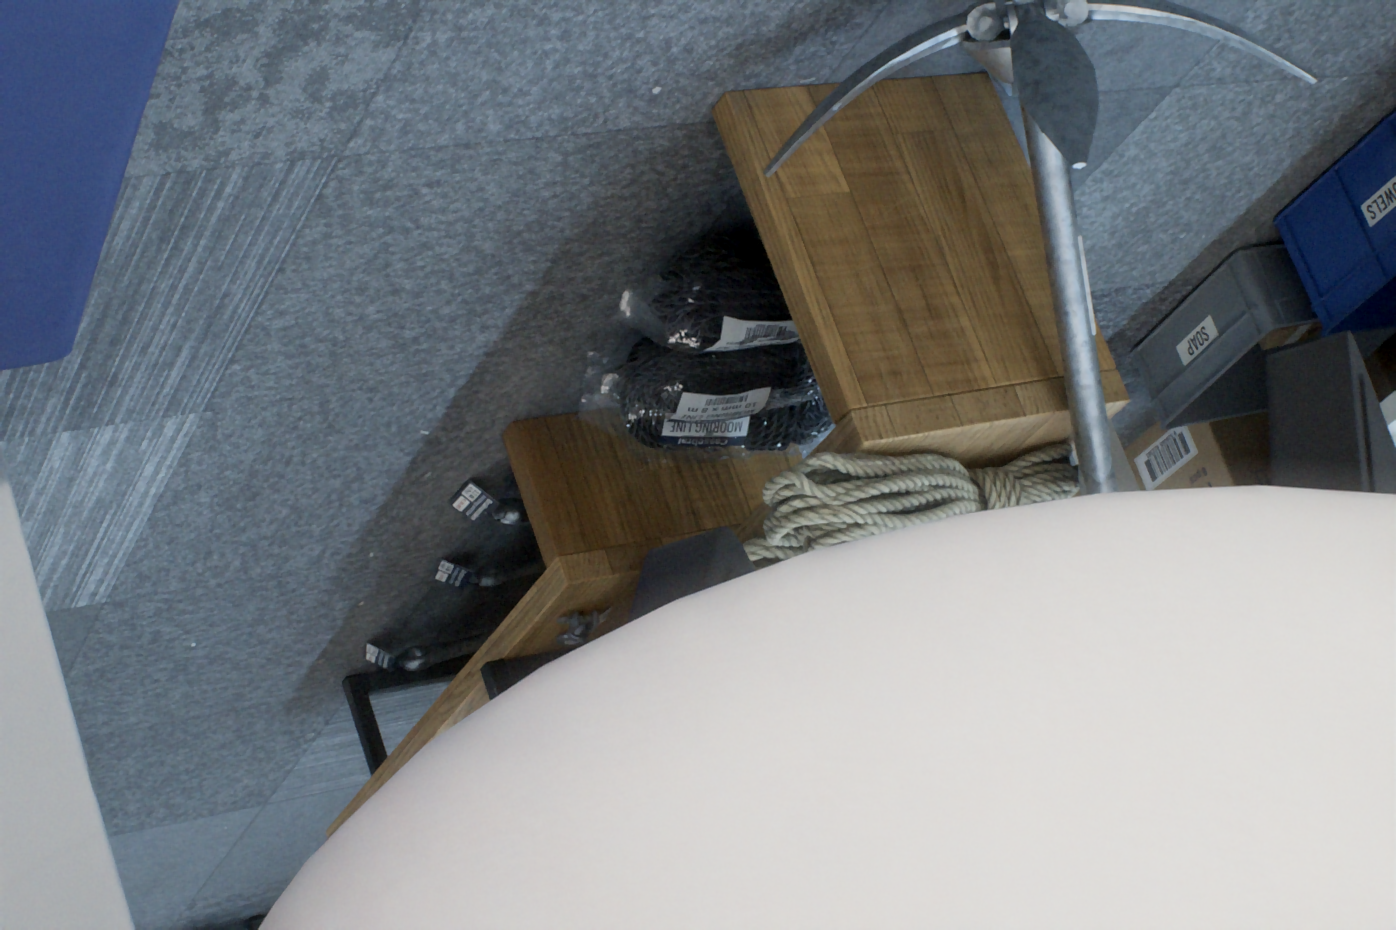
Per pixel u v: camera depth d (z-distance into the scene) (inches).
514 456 124.34
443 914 3.50
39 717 12.51
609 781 3.52
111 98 9.19
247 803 167.23
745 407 113.81
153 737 148.70
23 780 12.34
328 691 151.93
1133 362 147.76
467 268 107.71
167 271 98.81
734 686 3.56
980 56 96.23
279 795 168.02
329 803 173.71
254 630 138.26
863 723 3.37
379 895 3.67
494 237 105.98
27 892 12.10
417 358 114.09
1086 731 3.22
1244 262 136.32
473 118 96.39
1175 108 117.30
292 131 92.61
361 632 144.45
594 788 3.52
